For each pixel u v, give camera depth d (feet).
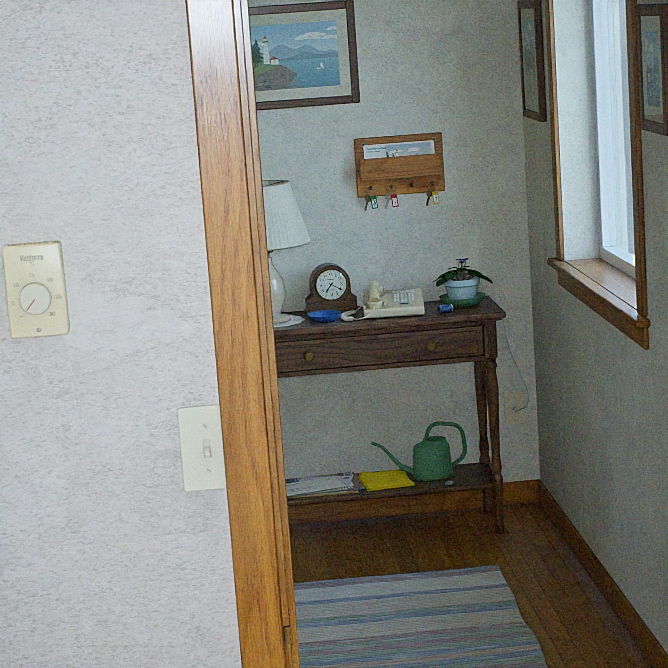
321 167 19.095
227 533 7.533
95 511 7.470
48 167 7.182
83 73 7.121
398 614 16.634
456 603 16.823
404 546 18.740
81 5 7.070
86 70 7.120
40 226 7.225
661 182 13.461
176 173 7.226
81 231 7.241
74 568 7.511
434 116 19.085
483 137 19.169
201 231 7.279
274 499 7.521
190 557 7.541
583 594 16.872
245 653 7.590
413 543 18.820
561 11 17.017
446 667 15.241
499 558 18.122
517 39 18.996
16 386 7.343
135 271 7.290
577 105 17.202
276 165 19.054
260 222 7.413
